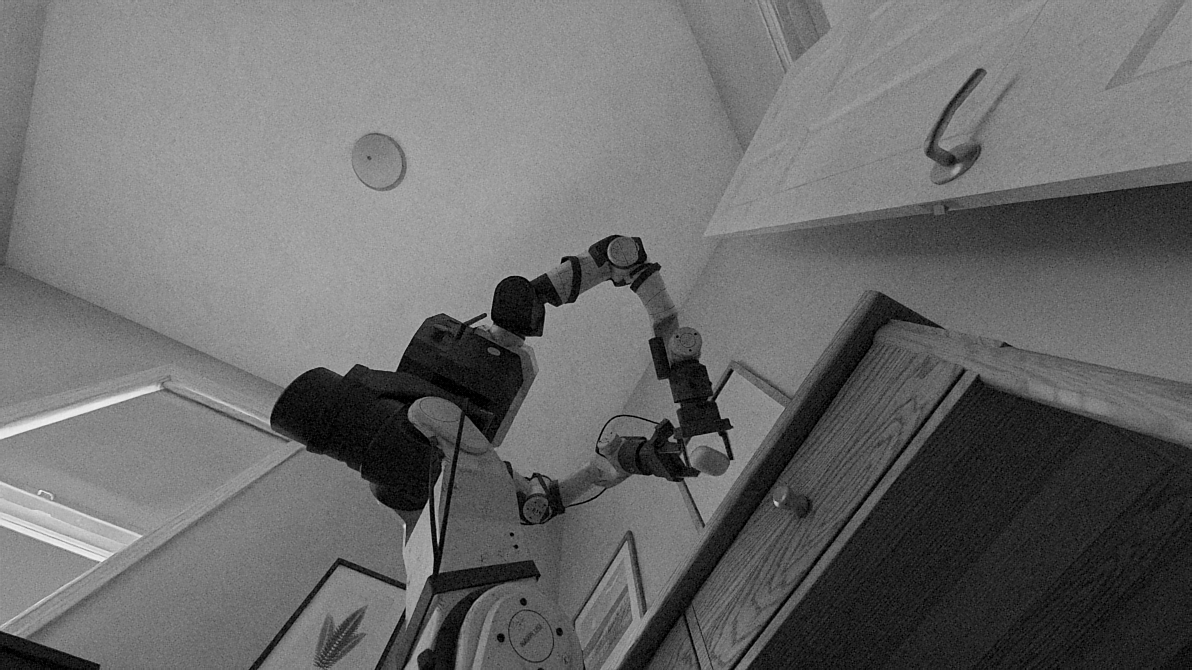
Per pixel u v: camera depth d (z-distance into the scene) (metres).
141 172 2.258
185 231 2.336
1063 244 0.657
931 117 0.663
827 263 1.249
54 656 1.017
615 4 2.076
